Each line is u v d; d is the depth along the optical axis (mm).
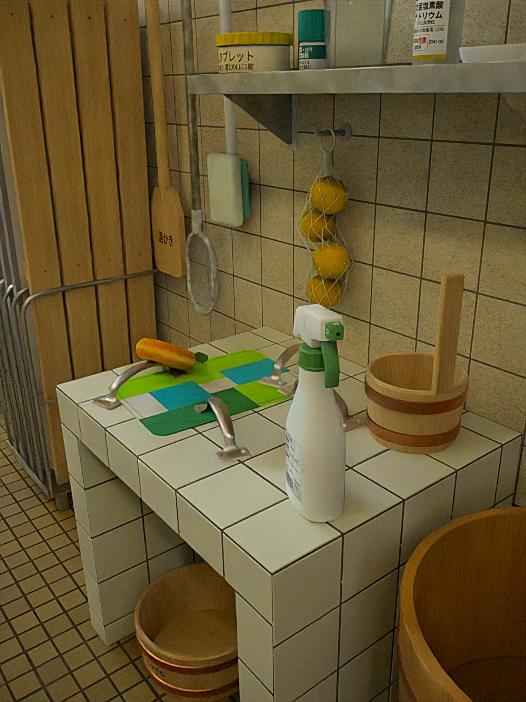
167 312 1669
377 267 1049
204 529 749
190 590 1267
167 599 1243
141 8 1416
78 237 1438
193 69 1251
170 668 1066
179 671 1062
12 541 1508
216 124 1301
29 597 1341
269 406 991
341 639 765
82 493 1099
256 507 752
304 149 1116
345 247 1058
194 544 781
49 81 1290
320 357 672
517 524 805
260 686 733
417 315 1007
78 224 1428
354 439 893
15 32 1223
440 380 804
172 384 1064
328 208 1021
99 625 1220
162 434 910
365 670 821
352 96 1002
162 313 1693
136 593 1224
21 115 1279
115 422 948
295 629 701
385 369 926
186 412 971
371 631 802
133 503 1158
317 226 1052
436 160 909
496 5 787
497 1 784
